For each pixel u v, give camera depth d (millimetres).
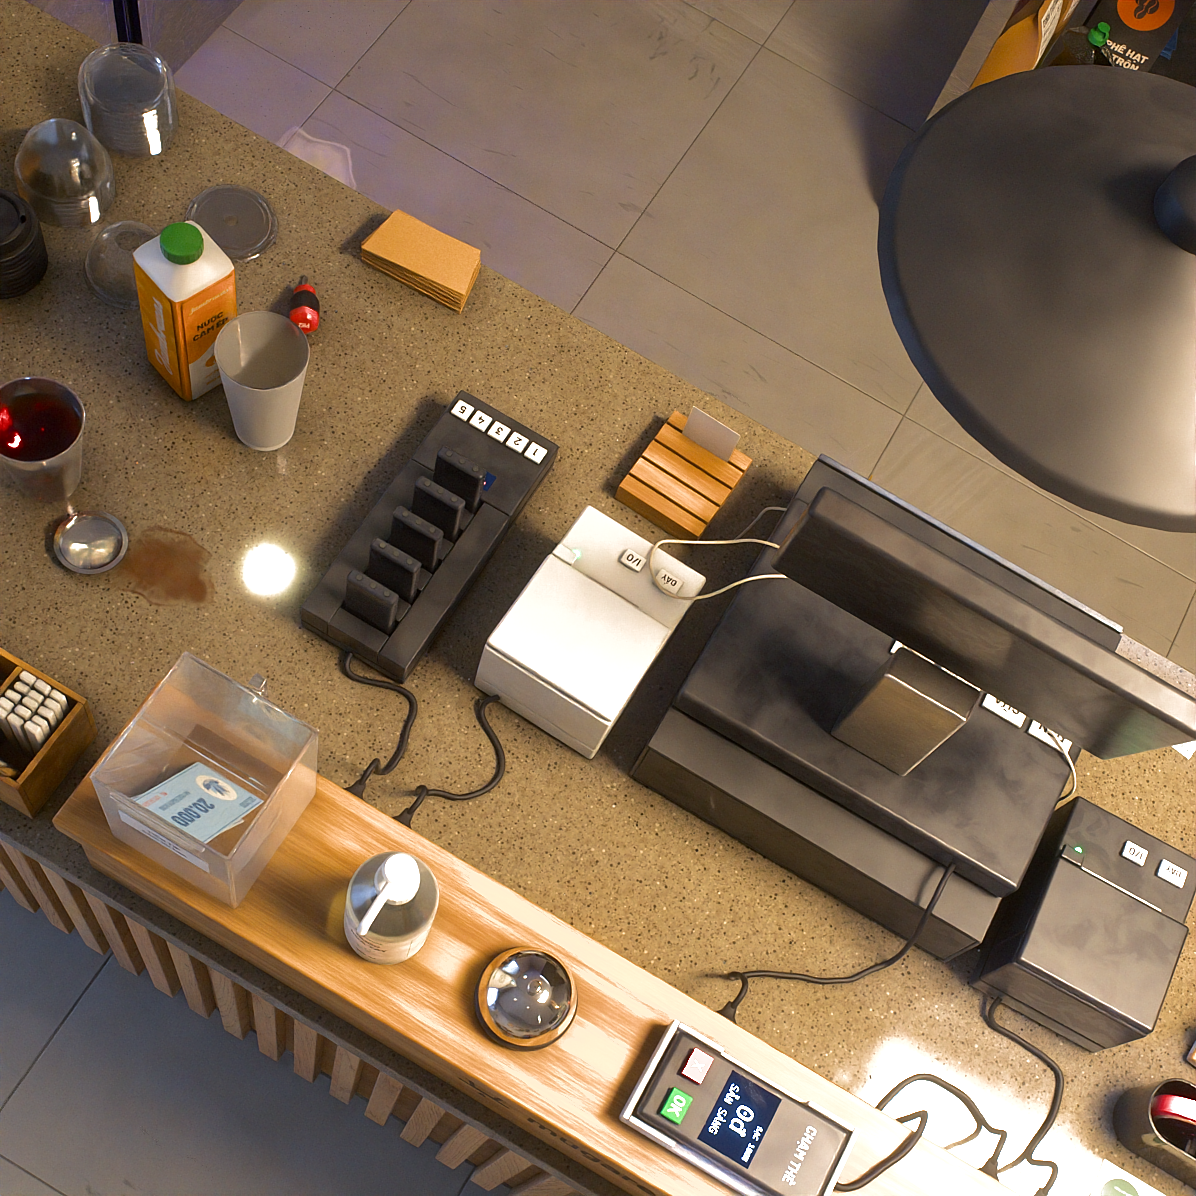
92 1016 2306
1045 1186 1452
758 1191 1305
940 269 789
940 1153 1357
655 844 1602
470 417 1694
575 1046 1340
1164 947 1518
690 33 3196
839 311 2999
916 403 2949
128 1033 2305
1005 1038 1587
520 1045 1316
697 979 1557
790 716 1524
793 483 1788
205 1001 2124
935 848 1509
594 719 1528
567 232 2964
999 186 799
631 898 1577
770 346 2943
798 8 3270
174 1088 2287
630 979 1369
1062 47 3021
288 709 1591
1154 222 769
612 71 3126
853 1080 1545
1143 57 2856
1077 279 770
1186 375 765
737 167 3088
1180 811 1714
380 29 3070
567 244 2954
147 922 1493
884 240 806
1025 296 774
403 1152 2306
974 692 1388
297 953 1331
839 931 1600
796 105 3172
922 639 1384
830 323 2985
